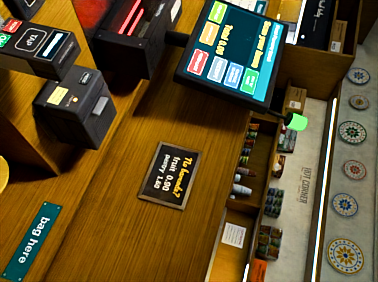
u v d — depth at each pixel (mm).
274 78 1082
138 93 1217
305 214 3385
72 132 906
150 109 1180
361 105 4029
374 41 4590
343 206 3406
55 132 934
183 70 1027
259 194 3499
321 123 3930
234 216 3384
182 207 987
